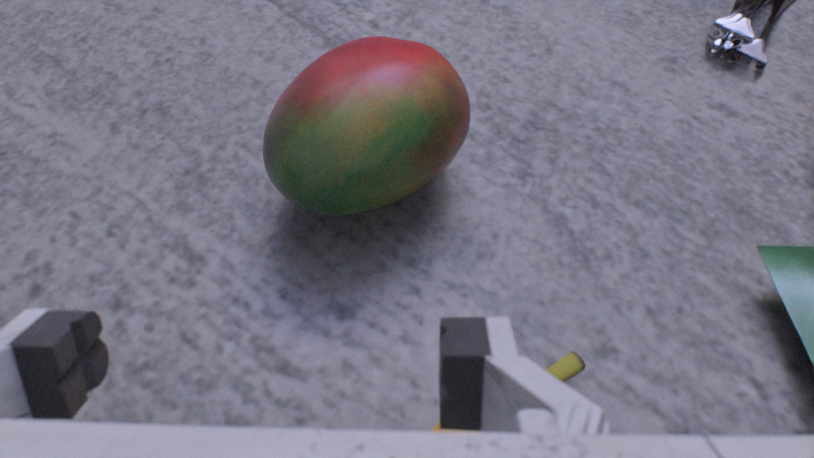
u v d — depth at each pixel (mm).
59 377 120
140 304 322
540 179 375
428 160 313
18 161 392
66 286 330
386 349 304
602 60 451
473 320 126
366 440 80
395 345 305
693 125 405
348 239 348
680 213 357
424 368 297
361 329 311
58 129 410
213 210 363
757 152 388
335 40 470
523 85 433
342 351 304
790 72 440
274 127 310
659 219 354
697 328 309
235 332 311
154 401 288
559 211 359
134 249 345
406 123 299
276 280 331
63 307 321
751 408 282
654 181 373
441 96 309
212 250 344
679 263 334
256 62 454
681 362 297
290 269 335
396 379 294
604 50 458
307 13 495
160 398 289
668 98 423
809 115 410
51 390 120
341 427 279
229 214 361
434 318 315
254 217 359
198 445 78
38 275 335
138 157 392
